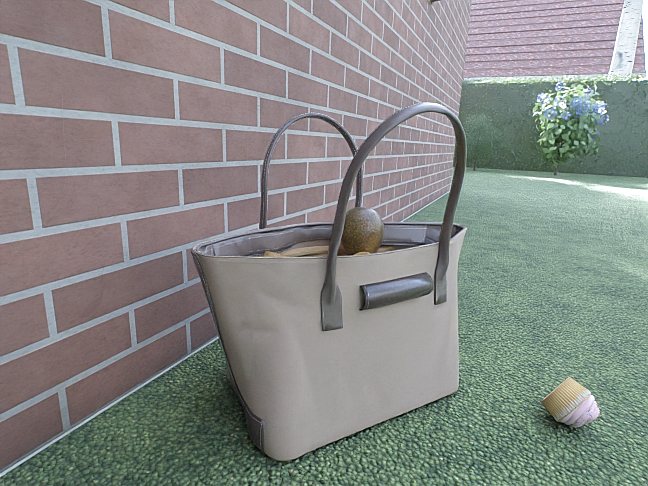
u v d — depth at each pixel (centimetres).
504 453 51.5
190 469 47.1
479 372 69.9
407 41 168.7
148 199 58.3
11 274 43.2
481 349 77.9
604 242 176.0
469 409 59.9
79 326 51.2
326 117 67.7
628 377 70.1
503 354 76.3
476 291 109.4
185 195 64.9
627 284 120.3
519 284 116.5
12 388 44.9
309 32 93.7
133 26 52.3
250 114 77.6
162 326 64.3
